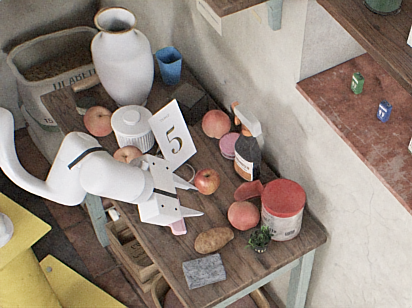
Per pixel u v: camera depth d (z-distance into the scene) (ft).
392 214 4.843
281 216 5.362
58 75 7.453
